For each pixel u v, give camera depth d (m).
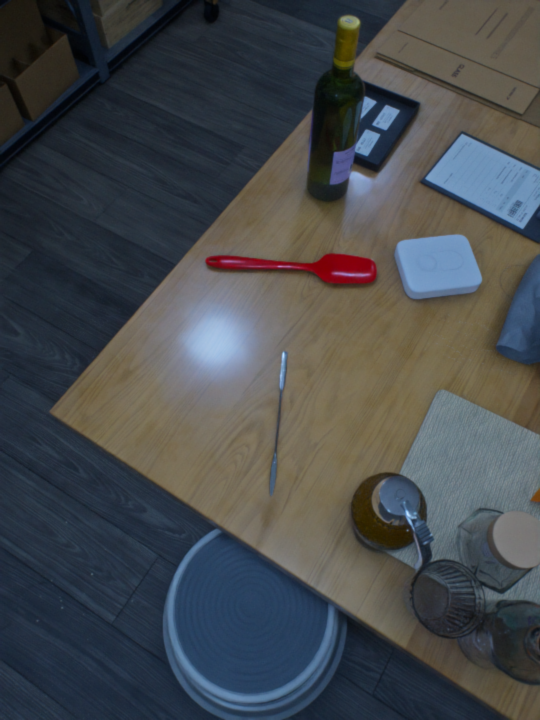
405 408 0.825
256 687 0.953
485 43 1.190
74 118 2.165
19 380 1.670
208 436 0.802
